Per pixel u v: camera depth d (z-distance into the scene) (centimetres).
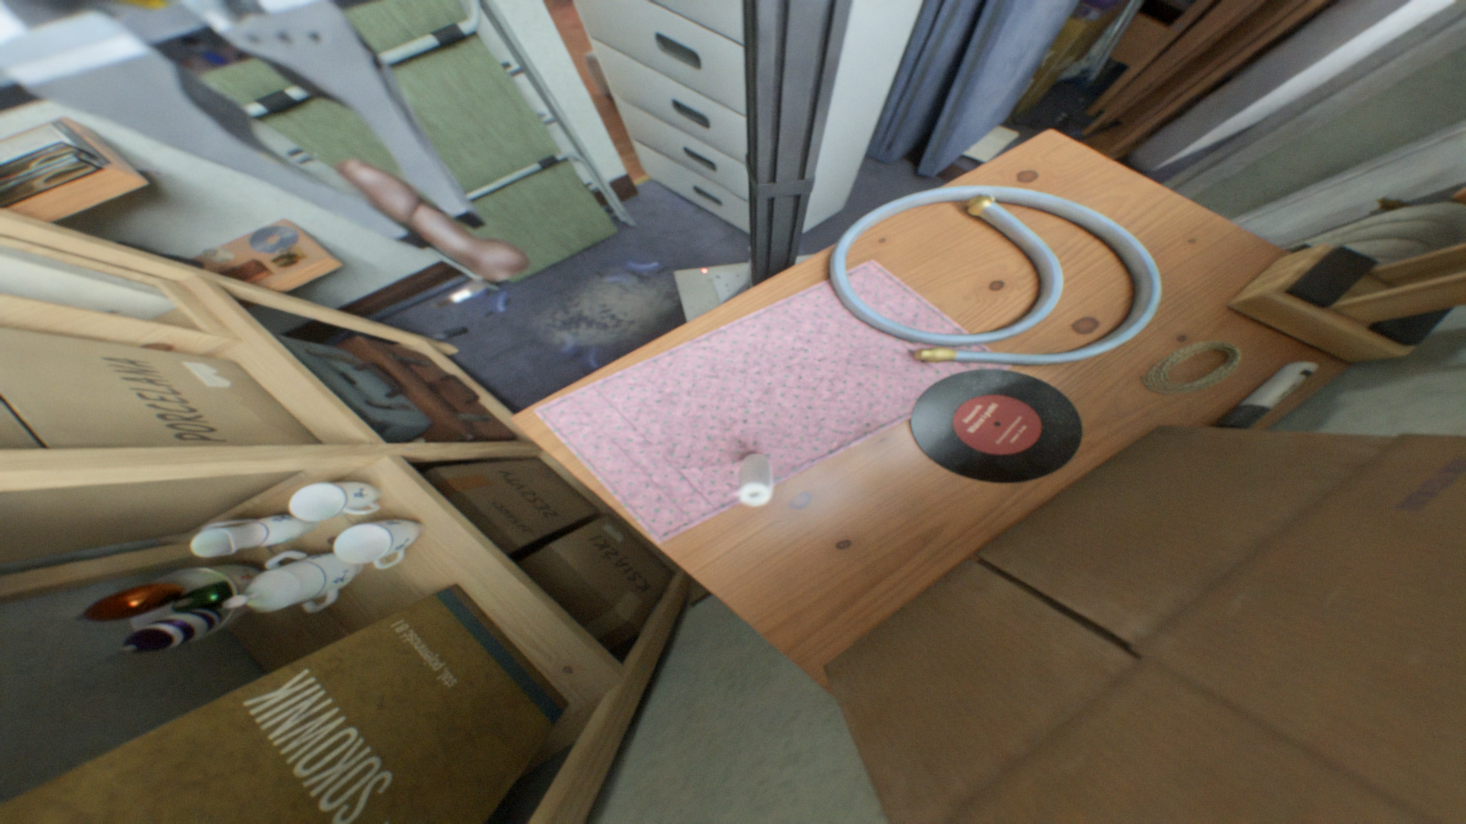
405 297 111.0
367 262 96.4
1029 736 15.3
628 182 117.0
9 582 36.3
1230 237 32.7
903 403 28.7
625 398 28.8
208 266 75.2
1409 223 35.6
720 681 40.2
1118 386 29.4
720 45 63.6
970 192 32.4
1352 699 11.8
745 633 47.2
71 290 47.7
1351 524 16.0
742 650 43.7
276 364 54.2
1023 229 31.0
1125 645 16.9
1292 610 14.5
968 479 27.6
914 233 32.9
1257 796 11.1
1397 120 61.9
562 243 108.8
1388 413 25.4
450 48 61.3
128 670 38.9
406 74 61.1
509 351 109.5
